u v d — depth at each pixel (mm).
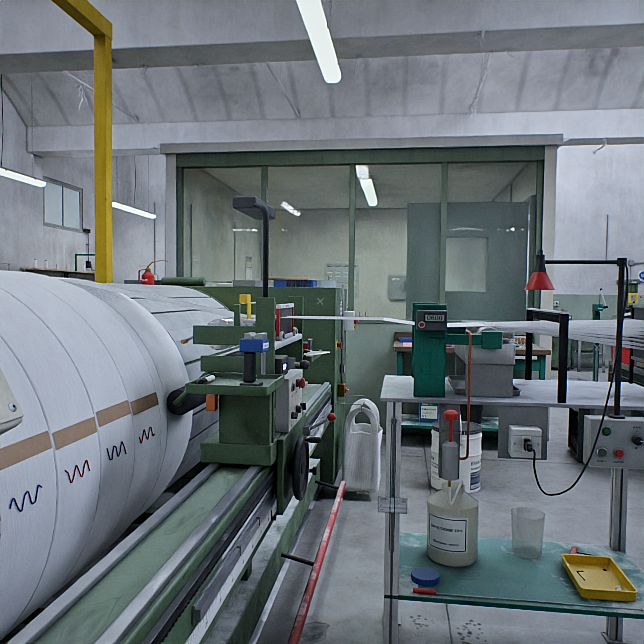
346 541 3027
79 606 1020
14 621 1387
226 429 1816
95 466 1543
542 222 5118
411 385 2042
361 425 3864
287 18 4427
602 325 1950
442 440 1782
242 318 2054
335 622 2279
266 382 1742
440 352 1801
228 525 1448
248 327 1824
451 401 1769
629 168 10303
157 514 1408
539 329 1942
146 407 1868
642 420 1651
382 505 1814
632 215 10329
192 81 8079
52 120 8879
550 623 2288
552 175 5072
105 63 4173
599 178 10377
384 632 1831
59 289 1862
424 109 8139
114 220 11633
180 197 5551
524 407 1744
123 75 8067
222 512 1435
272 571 2254
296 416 1994
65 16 4665
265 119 8512
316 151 5339
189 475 3688
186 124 8680
